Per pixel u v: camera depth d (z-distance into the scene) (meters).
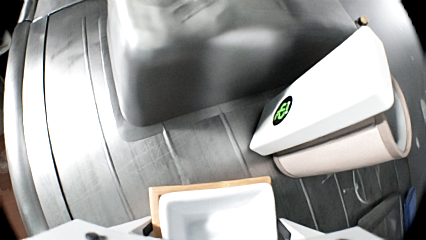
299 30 0.141
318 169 0.155
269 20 0.129
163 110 0.174
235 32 0.120
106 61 0.191
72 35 0.189
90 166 0.160
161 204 0.123
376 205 0.239
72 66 0.180
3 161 0.706
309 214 0.202
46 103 0.161
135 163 0.173
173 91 0.151
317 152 0.144
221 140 0.201
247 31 0.123
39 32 0.172
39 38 0.171
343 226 0.210
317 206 0.208
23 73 0.154
